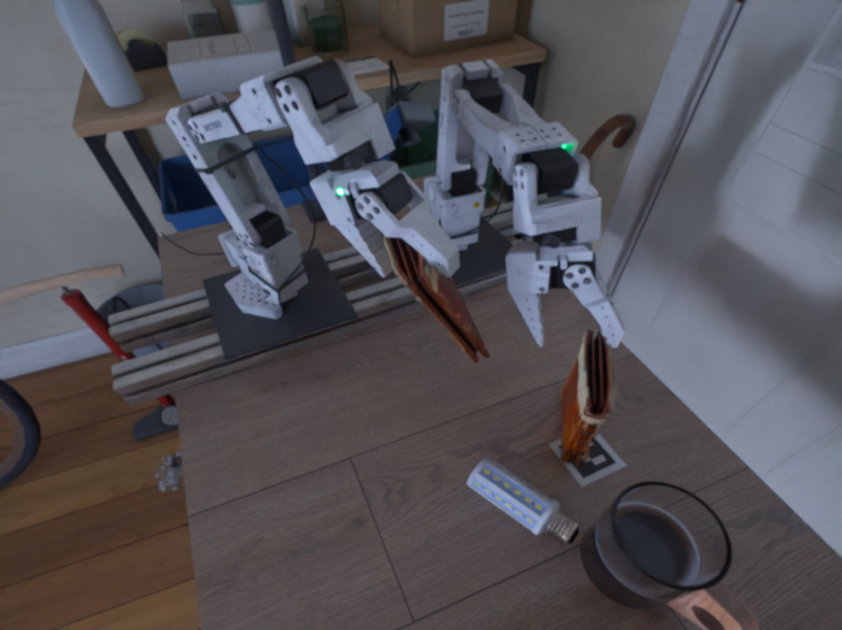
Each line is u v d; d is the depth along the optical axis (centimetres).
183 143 40.7
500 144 35.6
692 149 78.3
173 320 58.2
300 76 28.7
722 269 81.9
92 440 135.9
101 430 138.1
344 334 59.7
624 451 47.7
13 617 105.2
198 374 54.3
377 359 57.1
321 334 58.0
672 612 37.9
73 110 105.5
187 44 87.4
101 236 129.5
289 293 53.7
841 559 40.2
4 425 140.4
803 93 60.7
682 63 72.8
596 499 44.4
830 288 66.5
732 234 78.0
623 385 53.3
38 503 123.3
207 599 39.6
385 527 43.2
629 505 38.7
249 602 39.3
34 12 91.3
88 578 110.3
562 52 99.3
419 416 51.3
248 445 49.5
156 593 107.6
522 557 41.1
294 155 126.7
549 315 61.3
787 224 67.9
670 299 94.5
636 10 79.4
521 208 35.4
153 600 106.6
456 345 58.2
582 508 43.9
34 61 96.8
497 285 65.6
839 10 54.7
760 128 67.1
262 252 47.6
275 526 43.6
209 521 44.1
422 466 47.3
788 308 73.2
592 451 47.8
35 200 116.8
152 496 123.6
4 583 110.1
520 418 50.7
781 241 70.8
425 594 39.3
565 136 35.0
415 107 36.4
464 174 52.0
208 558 41.8
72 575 110.8
